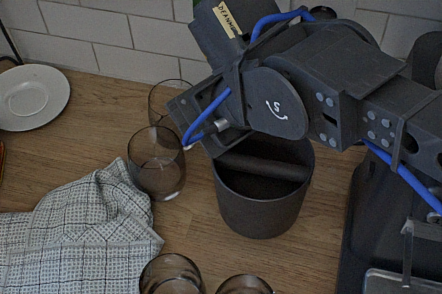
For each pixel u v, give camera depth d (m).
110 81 0.946
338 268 0.729
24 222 0.770
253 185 0.796
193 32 0.445
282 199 0.666
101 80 0.948
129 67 0.925
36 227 0.763
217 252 0.760
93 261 0.727
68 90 0.912
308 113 0.362
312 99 0.350
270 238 0.772
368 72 0.331
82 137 0.878
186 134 0.458
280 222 0.729
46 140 0.875
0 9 0.886
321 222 0.785
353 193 0.773
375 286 0.692
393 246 0.659
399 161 0.337
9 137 0.879
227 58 0.421
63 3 0.839
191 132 0.451
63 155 0.858
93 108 0.912
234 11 0.407
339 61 0.341
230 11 0.406
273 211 0.690
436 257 0.655
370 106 0.329
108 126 0.890
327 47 0.358
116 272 0.725
